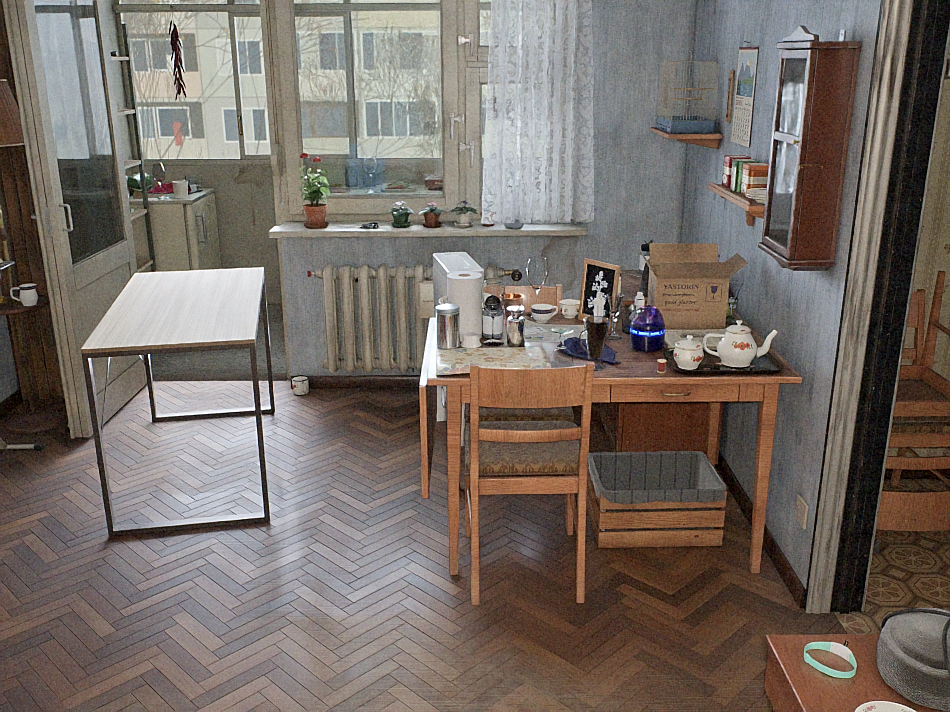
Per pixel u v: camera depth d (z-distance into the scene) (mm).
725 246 3885
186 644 2818
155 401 4802
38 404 4766
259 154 6371
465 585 3123
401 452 4169
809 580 2926
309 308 4842
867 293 2621
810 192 2648
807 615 2947
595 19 4389
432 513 3614
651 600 3032
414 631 2876
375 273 4649
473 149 4693
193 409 4689
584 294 3506
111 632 2879
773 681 1855
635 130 4554
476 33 4518
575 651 2776
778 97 2799
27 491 3815
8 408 4653
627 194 4655
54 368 4697
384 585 3126
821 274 2815
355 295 4762
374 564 3255
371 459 4098
